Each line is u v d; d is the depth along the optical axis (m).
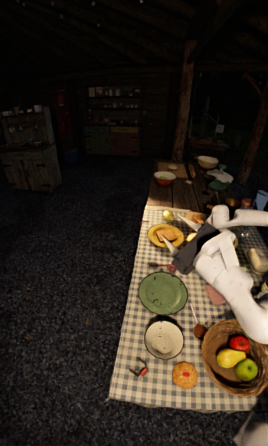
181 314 0.725
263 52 2.000
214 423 0.829
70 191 3.142
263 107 2.573
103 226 2.373
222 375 0.521
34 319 1.376
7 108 4.104
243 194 3.187
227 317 0.702
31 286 1.630
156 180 1.685
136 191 3.139
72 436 0.788
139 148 4.405
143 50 2.987
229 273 0.321
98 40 2.546
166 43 2.693
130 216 2.557
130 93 3.763
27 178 2.829
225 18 0.807
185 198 1.496
